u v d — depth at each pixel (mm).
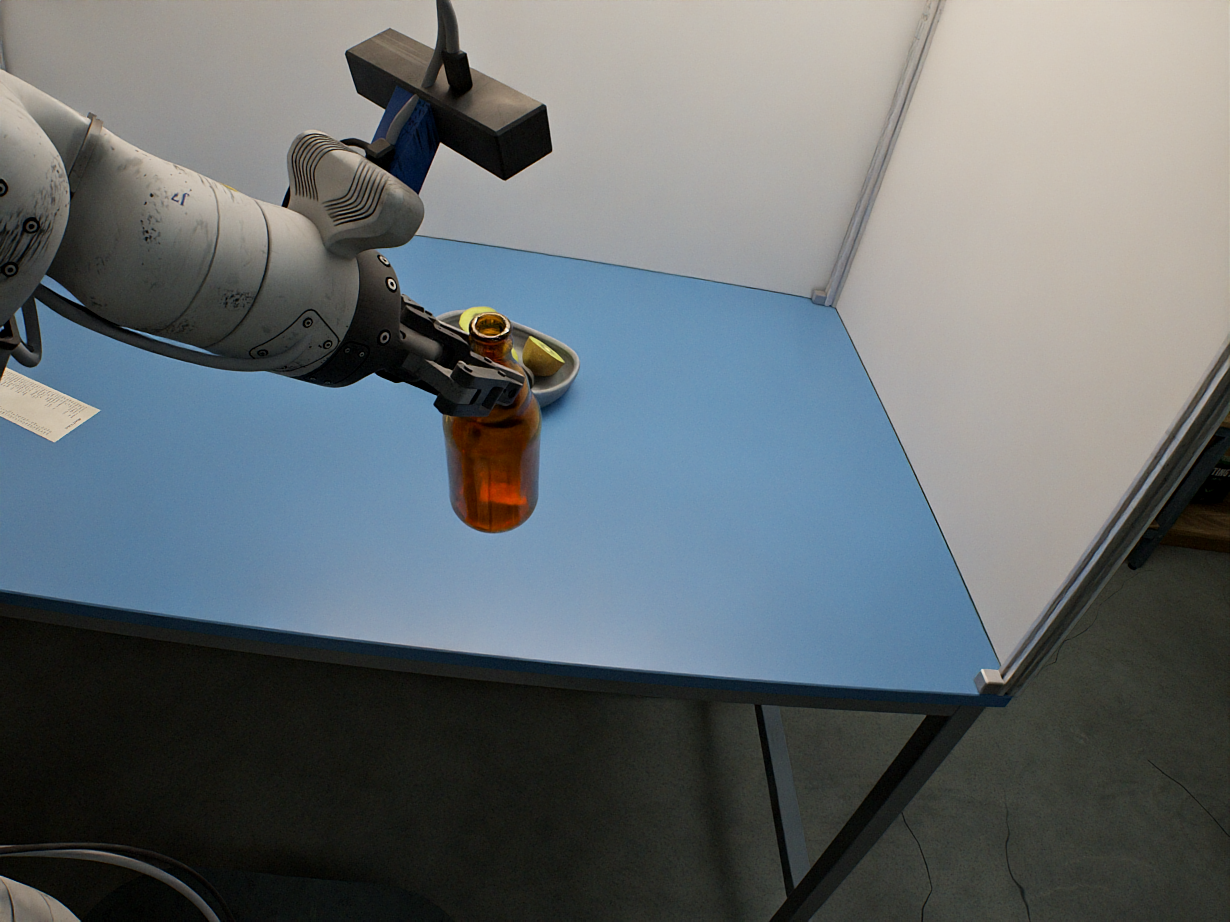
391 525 803
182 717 1363
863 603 845
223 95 1143
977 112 977
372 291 390
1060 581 738
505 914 1225
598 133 1210
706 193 1273
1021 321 850
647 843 1364
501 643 720
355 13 1086
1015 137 889
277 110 1163
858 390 1182
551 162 1235
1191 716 1815
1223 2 588
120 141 302
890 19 1114
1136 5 694
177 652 1460
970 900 1373
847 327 1323
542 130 363
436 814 1332
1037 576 773
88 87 1117
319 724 1414
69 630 1439
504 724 1493
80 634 1438
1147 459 621
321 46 1111
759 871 1358
